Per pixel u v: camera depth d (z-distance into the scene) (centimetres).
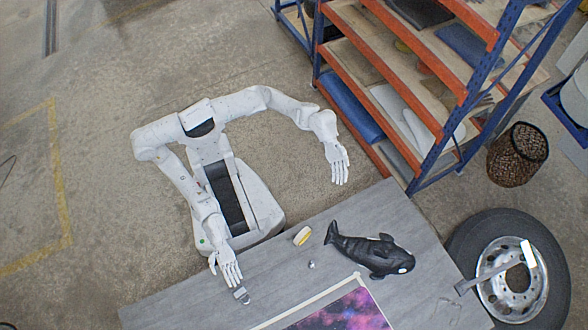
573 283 211.9
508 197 249.1
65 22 360.5
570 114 280.2
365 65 243.9
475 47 155.2
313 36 279.5
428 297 137.9
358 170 259.6
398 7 168.1
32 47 339.6
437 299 137.3
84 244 225.5
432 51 154.5
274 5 330.7
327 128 134.2
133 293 210.6
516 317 182.5
